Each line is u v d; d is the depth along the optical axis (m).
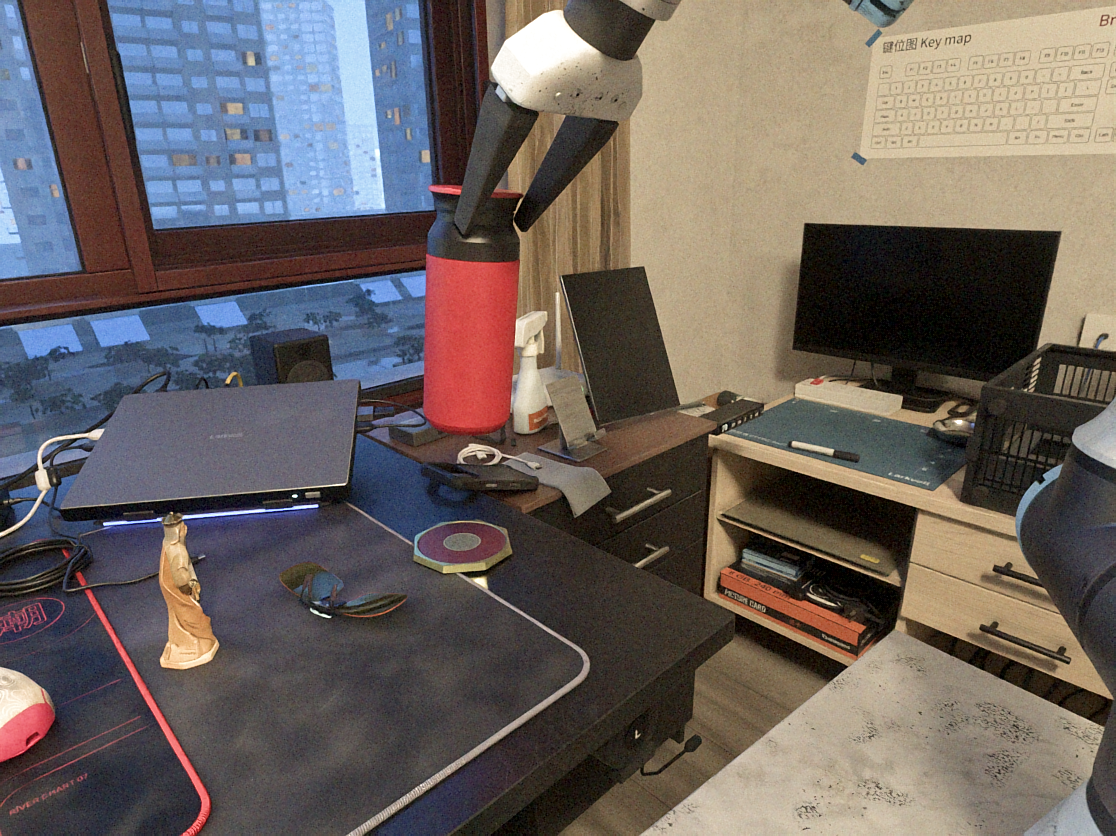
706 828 0.405
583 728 0.478
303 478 0.797
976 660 1.408
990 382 1.119
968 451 1.138
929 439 1.437
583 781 1.161
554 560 0.689
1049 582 0.383
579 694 0.510
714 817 0.411
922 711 0.486
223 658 0.555
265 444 0.845
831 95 1.753
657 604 0.613
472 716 0.488
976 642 1.206
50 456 0.854
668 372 1.178
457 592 0.635
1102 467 0.354
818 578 1.579
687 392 2.101
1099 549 0.346
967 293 1.504
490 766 0.450
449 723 0.482
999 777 0.431
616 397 1.122
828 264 1.712
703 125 1.860
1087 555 0.351
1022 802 0.414
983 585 1.173
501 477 0.896
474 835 0.419
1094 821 0.312
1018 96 1.475
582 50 0.396
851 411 1.615
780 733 0.471
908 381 1.689
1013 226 1.542
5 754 0.451
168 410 0.898
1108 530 0.350
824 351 1.775
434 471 0.849
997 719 0.477
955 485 1.232
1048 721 0.473
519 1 1.274
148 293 1.058
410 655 0.553
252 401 0.916
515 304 0.546
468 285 0.514
